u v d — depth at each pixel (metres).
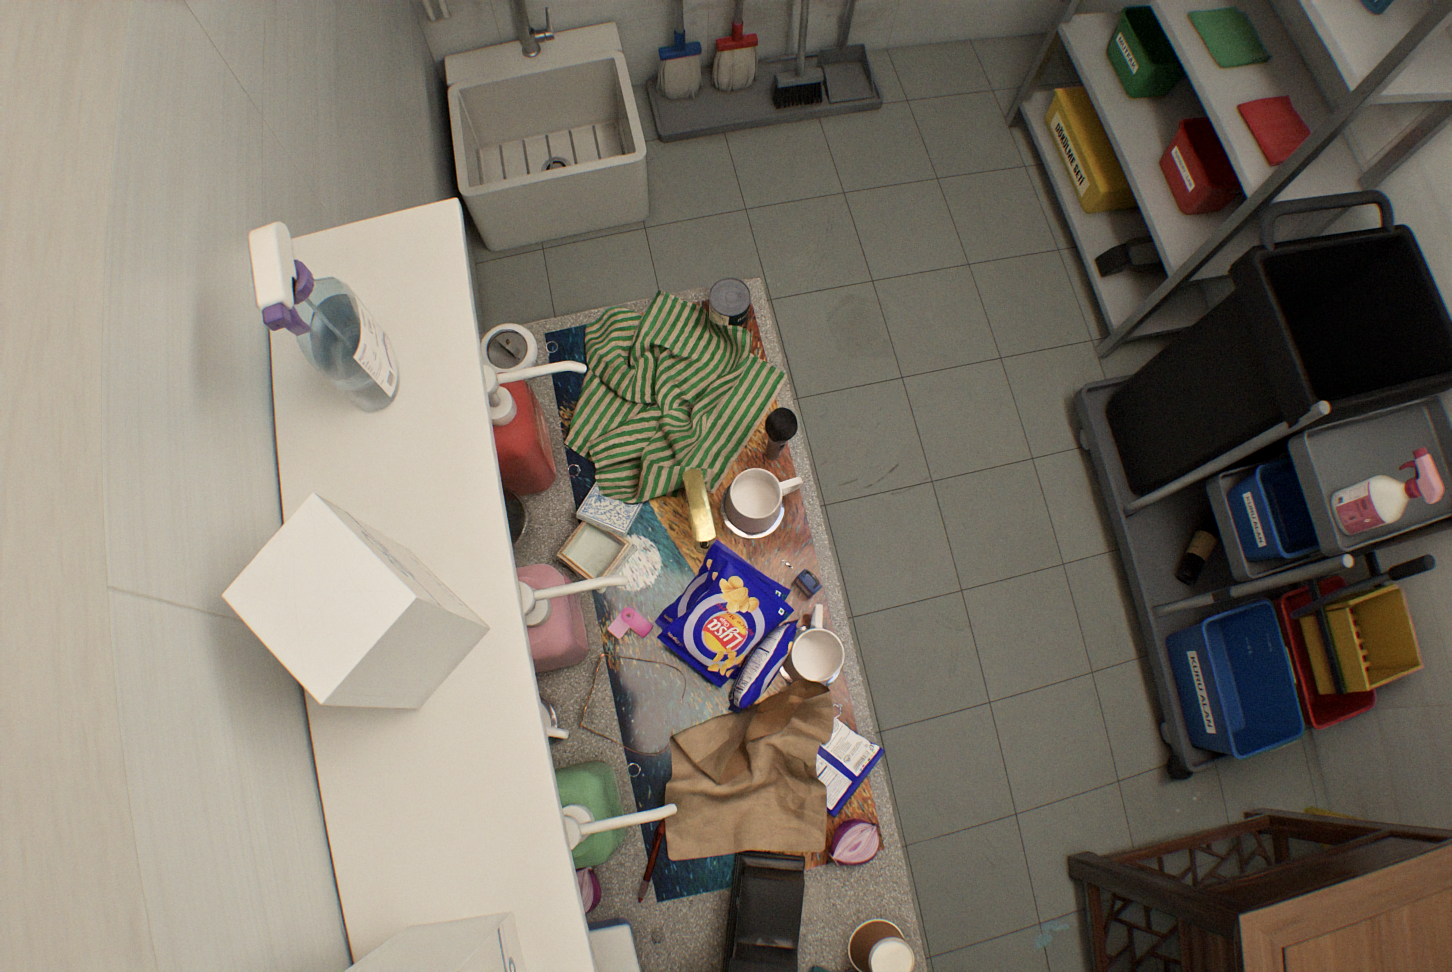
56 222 0.520
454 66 2.371
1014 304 2.530
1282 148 1.664
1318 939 1.326
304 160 1.100
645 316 1.515
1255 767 2.185
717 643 1.280
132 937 0.446
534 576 1.191
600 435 1.482
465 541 0.832
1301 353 1.911
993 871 2.132
